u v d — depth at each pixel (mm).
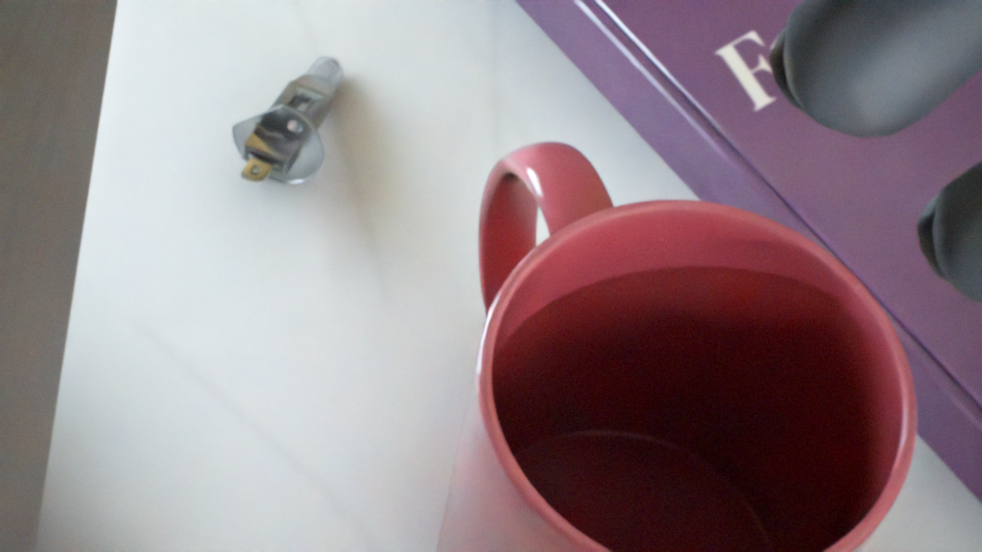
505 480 336
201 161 478
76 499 427
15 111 178
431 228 475
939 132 476
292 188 477
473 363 456
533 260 357
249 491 433
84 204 251
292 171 474
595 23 486
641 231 372
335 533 429
